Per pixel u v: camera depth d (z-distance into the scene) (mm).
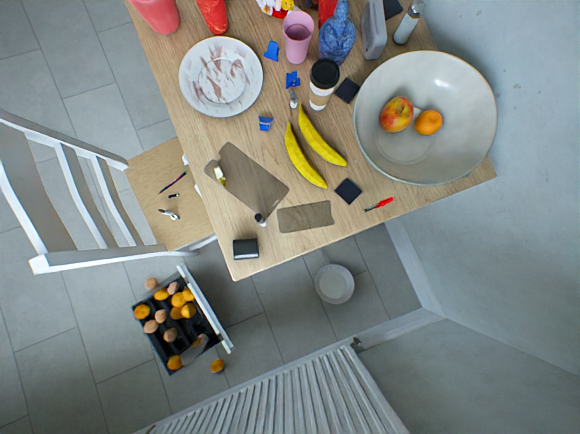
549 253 608
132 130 1392
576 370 676
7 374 1273
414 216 1077
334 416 715
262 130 616
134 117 1399
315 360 1073
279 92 627
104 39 1438
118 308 1303
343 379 860
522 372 737
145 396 1265
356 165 612
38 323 1295
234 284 1318
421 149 609
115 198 781
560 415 600
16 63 1419
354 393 783
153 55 633
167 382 1272
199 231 888
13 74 1413
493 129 530
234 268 586
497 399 683
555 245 588
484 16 550
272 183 605
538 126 529
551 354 722
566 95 474
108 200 758
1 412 1258
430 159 596
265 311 1307
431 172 574
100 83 1415
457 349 923
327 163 612
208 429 909
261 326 1299
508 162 610
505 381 727
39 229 520
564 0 439
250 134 617
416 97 606
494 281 799
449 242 926
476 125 560
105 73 1420
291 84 629
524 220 630
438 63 557
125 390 1268
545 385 678
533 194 587
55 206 1349
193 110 621
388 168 580
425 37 643
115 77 1419
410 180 558
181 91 626
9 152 548
